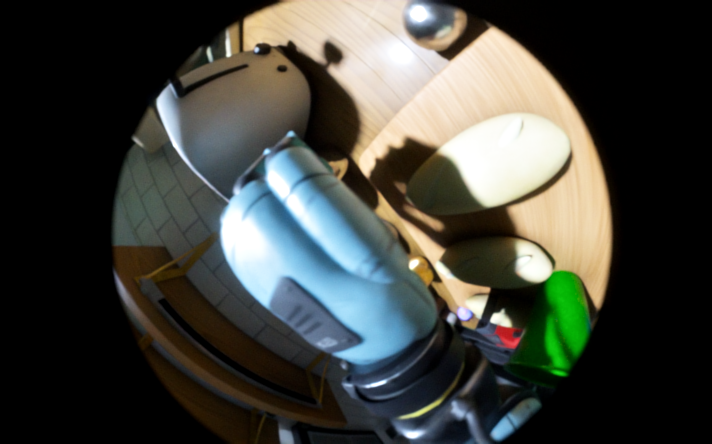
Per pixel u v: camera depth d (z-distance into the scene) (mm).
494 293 126
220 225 319
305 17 58
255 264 52
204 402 153
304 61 113
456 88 61
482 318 131
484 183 67
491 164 59
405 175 150
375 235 52
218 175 136
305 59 110
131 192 141
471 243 129
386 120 134
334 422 215
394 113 122
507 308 130
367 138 168
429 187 100
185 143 73
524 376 60
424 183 104
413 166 135
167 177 220
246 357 241
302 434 266
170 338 104
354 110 145
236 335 278
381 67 88
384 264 51
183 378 159
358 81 112
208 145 94
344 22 58
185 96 54
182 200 255
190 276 260
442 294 323
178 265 242
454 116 77
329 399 302
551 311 58
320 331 52
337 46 84
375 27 56
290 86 116
